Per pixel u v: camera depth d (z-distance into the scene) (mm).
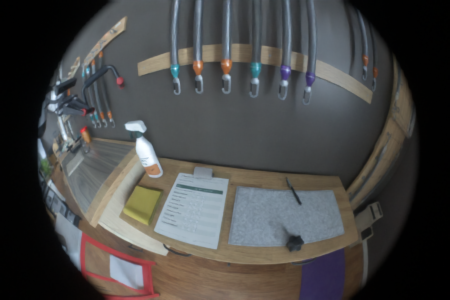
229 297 465
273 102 372
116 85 378
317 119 369
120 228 345
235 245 297
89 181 309
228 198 433
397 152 226
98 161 423
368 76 177
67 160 371
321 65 243
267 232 322
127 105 448
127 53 280
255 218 365
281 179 500
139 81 371
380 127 266
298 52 249
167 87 386
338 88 275
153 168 454
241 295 480
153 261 650
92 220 188
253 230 332
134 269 395
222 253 275
